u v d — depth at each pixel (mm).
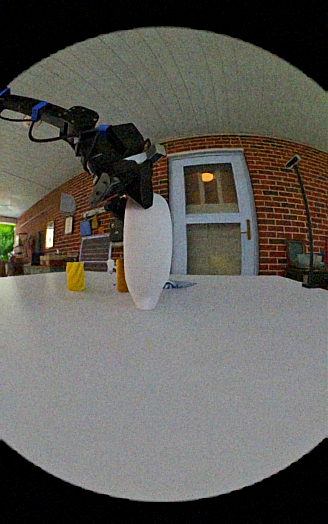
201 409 71
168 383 104
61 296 378
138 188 212
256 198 1325
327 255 750
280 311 238
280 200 1220
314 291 324
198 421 59
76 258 2167
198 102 899
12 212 3107
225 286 556
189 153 1560
